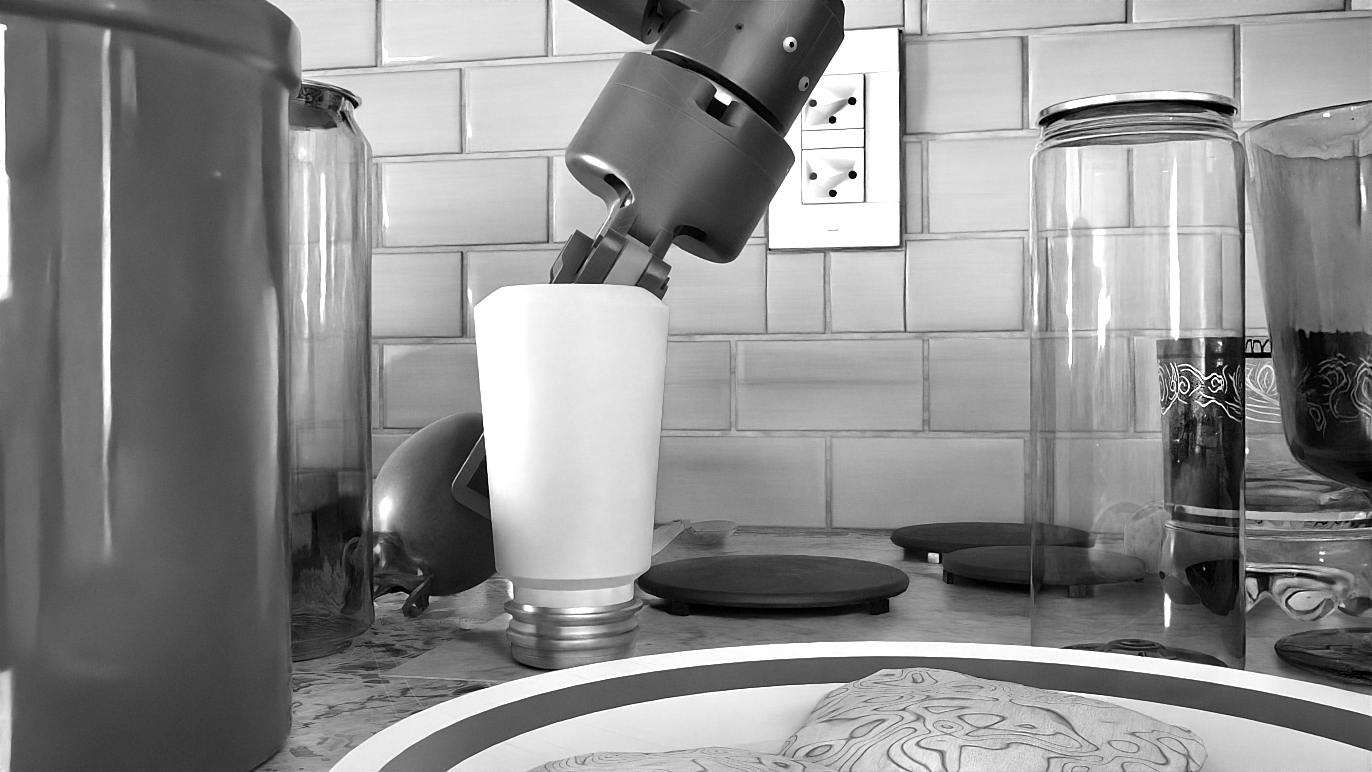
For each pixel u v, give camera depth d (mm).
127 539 255
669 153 461
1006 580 505
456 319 764
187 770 265
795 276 722
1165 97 351
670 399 737
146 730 258
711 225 470
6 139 242
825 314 720
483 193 760
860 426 715
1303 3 666
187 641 265
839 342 717
